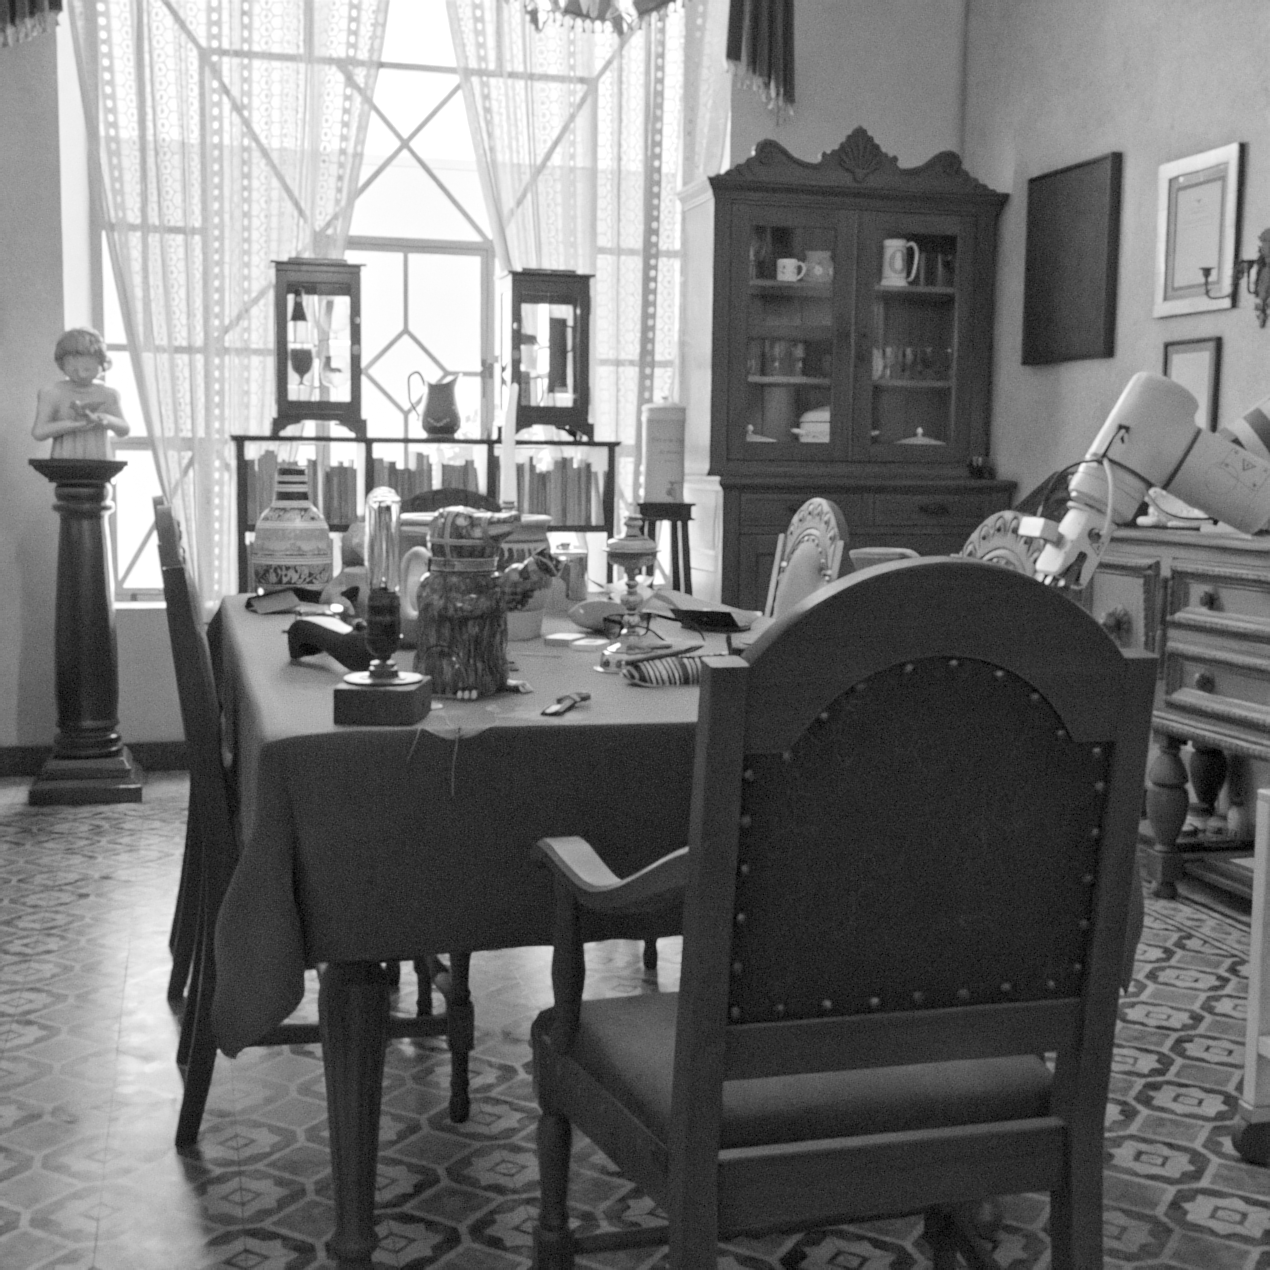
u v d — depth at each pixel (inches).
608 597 146.62
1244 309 178.44
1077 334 209.05
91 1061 115.24
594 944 144.11
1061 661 58.03
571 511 212.93
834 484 218.60
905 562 56.13
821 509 144.61
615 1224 91.57
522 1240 89.55
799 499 218.41
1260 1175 99.21
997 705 57.95
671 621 119.62
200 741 99.21
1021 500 226.10
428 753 75.71
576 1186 96.25
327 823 74.79
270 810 74.10
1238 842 166.67
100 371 198.95
